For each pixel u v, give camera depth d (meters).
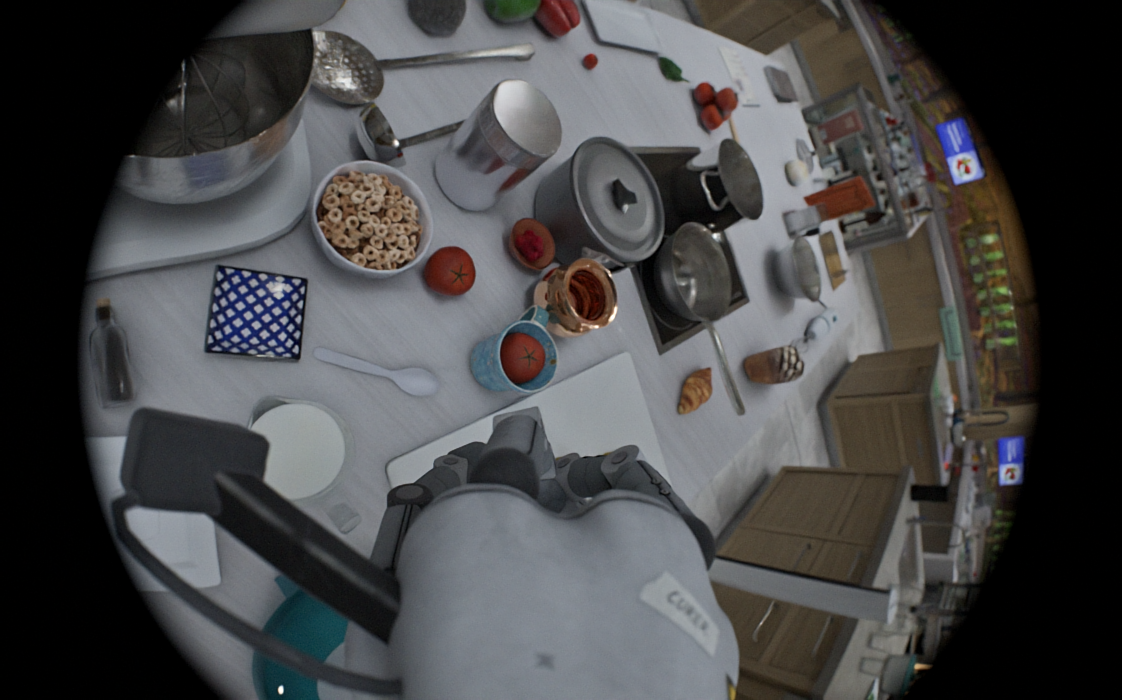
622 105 0.848
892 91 4.360
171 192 0.275
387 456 0.485
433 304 0.543
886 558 1.720
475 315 0.579
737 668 0.095
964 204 4.342
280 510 0.079
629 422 0.723
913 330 4.977
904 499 2.002
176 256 0.352
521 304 0.629
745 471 2.672
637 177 0.662
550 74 0.730
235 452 0.077
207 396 0.381
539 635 0.071
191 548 0.345
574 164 0.578
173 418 0.070
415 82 0.562
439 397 0.533
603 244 0.594
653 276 0.830
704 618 0.083
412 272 0.531
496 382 0.528
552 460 0.180
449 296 0.559
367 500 0.465
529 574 0.080
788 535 2.126
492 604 0.074
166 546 0.333
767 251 1.182
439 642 0.071
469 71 0.621
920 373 3.227
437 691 0.066
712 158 0.837
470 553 0.082
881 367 3.673
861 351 4.599
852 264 4.823
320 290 0.461
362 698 0.086
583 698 0.065
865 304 4.966
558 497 0.186
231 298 0.399
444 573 0.080
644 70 0.921
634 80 0.890
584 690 0.066
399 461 0.480
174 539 0.338
